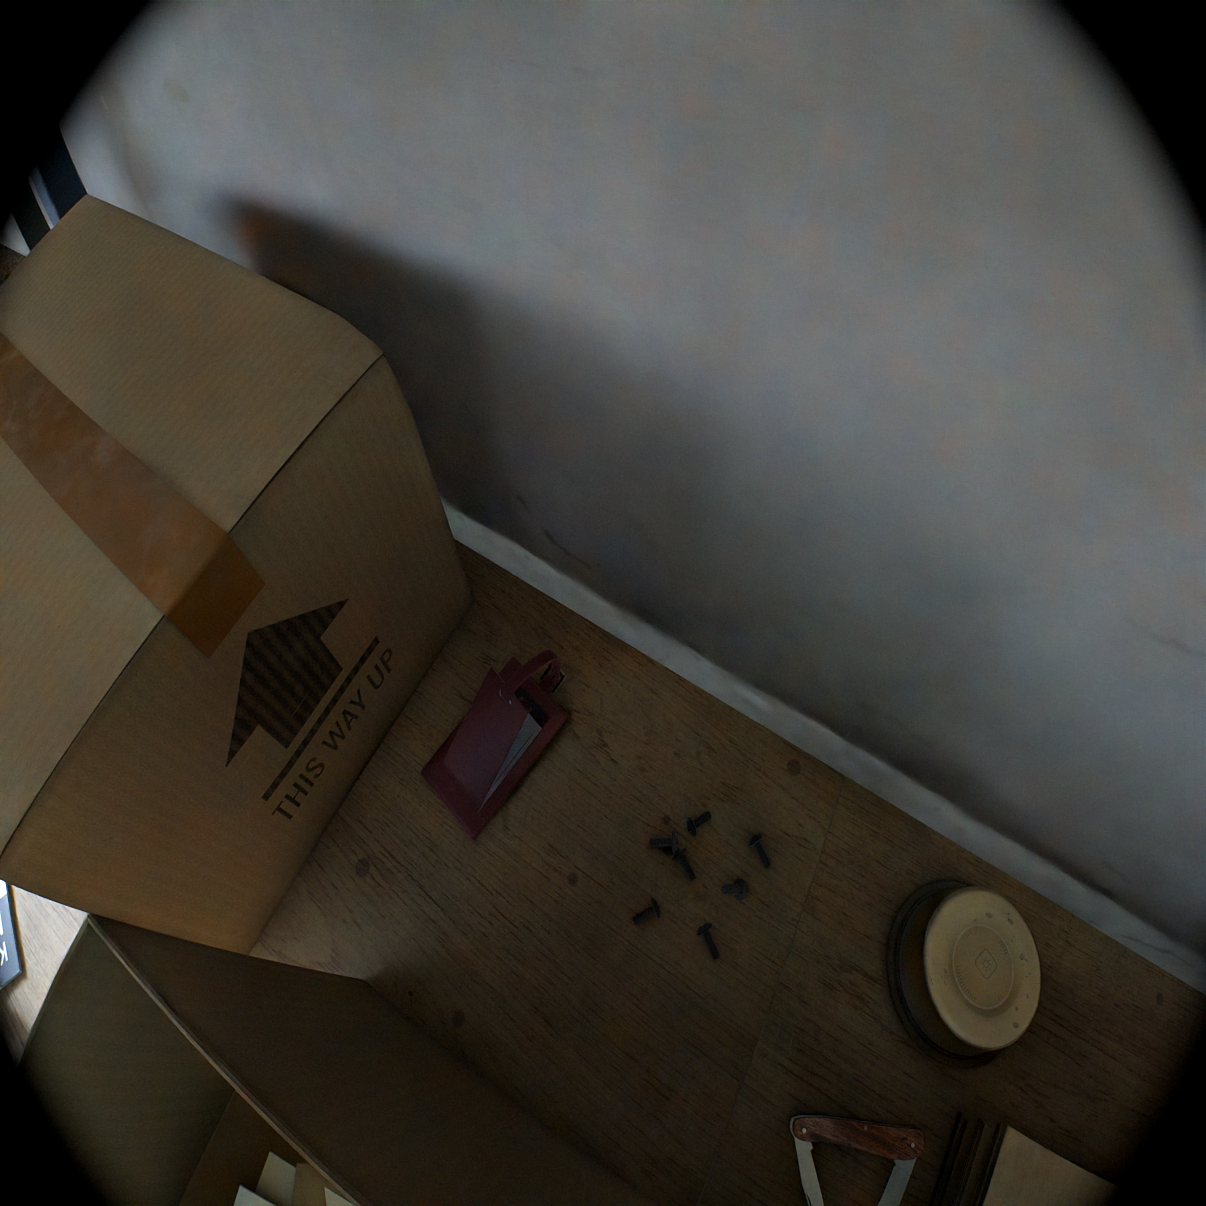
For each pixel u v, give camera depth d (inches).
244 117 16.08
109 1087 8.67
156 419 13.39
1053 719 15.40
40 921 17.98
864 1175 15.26
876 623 16.89
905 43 7.83
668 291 13.21
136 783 11.84
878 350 11.49
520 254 14.70
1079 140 7.32
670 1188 15.35
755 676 22.45
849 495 14.36
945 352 10.75
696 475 16.79
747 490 16.12
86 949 7.68
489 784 19.05
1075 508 11.22
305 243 18.93
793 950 17.72
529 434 19.73
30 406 13.93
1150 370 8.74
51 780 9.94
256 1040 8.26
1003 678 15.50
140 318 14.97
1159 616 11.53
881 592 15.96
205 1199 11.49
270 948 17.90
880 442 12.89
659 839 18.83
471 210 14.51
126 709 11.04
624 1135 15.90
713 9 8.88
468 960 17.79
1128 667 12.85
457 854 19.02
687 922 18.11
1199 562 10.20
